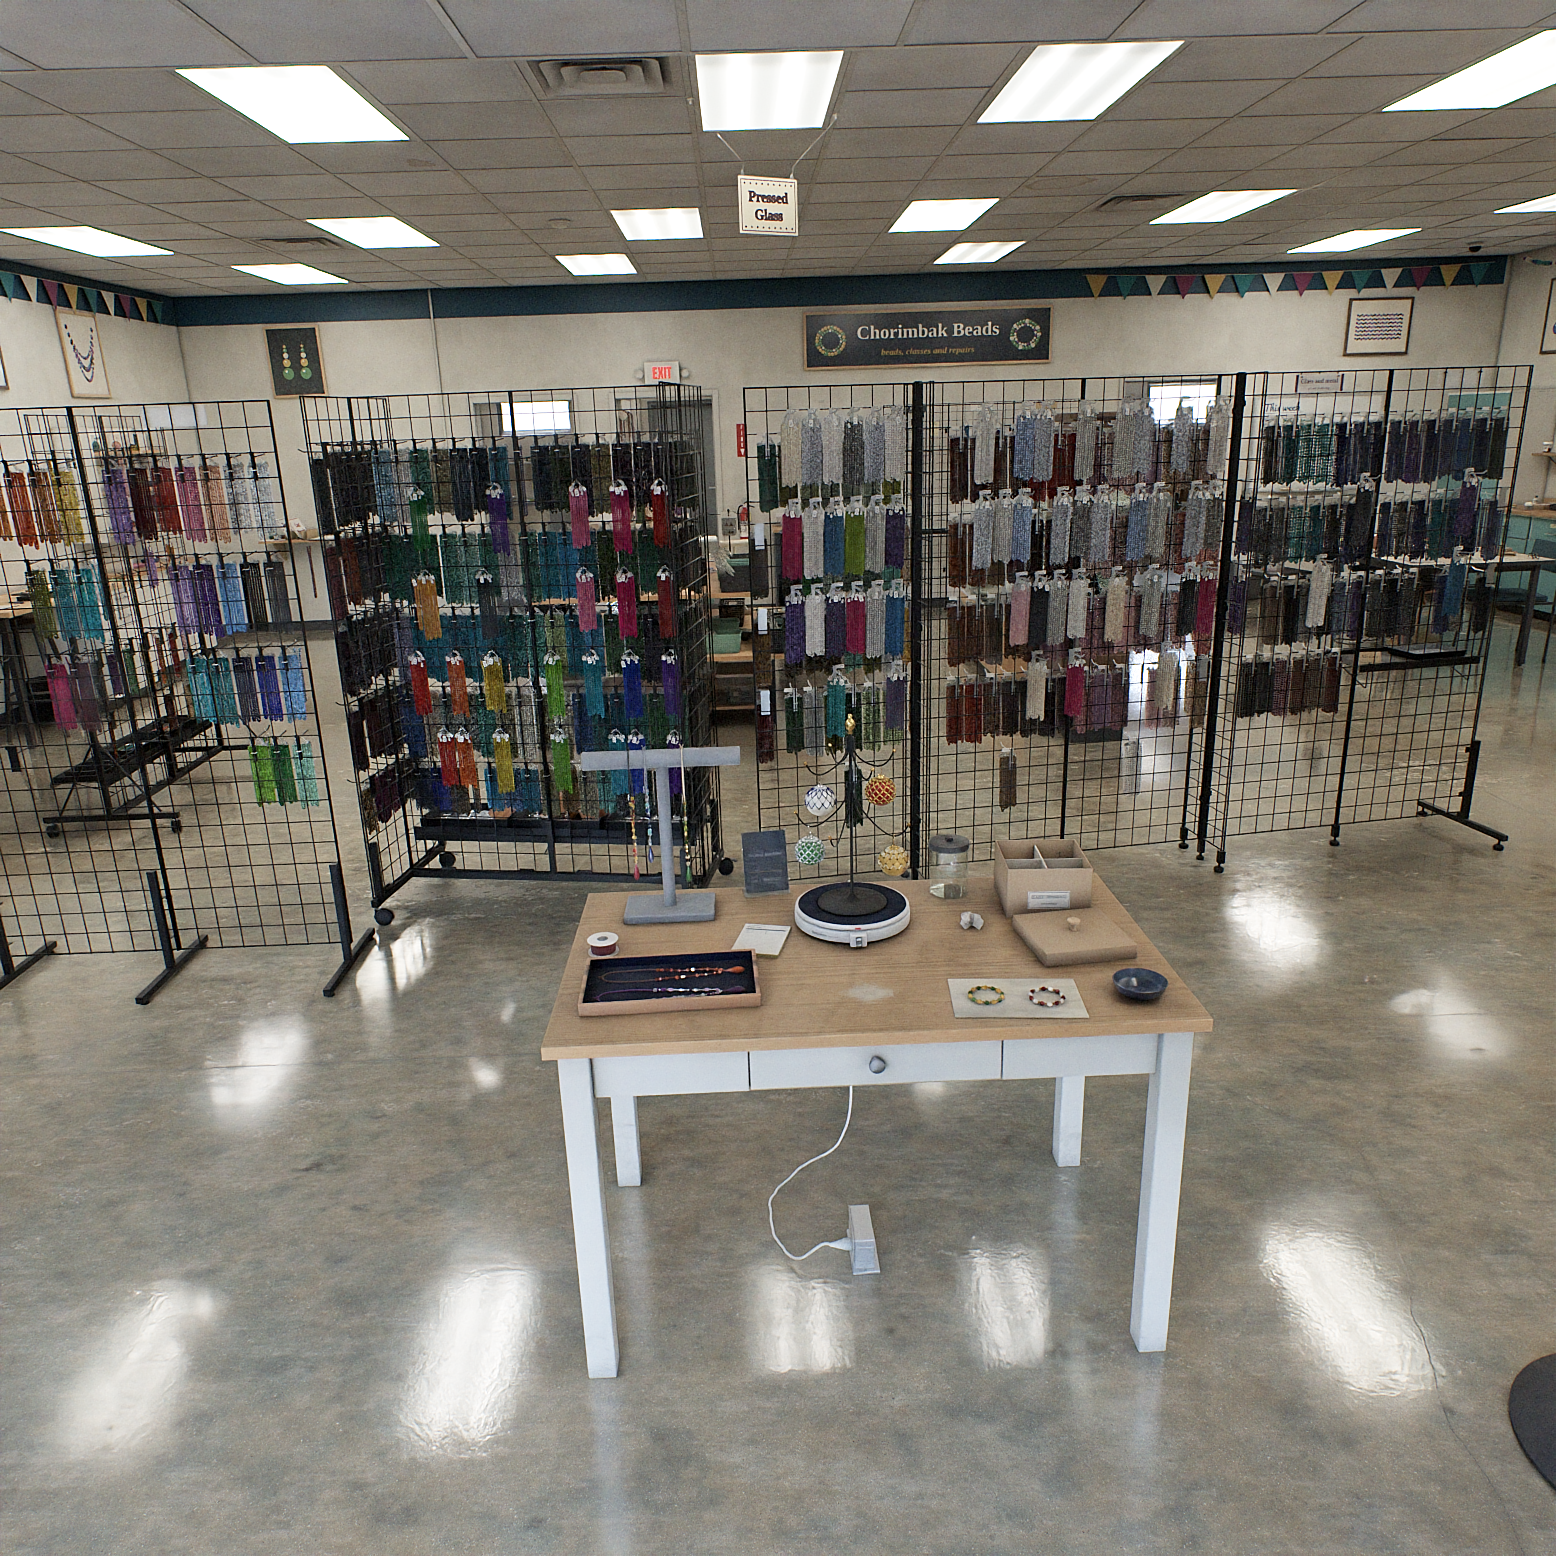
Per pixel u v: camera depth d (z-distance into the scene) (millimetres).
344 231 7325
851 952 2349
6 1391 2295
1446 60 4415
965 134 5321
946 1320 2394
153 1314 2484
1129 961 2271
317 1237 2706
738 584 6615
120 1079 3408
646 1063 2093
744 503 10892
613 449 4073
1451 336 10697
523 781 4485
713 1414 2186
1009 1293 2461
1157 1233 2209
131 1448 2155
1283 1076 3223
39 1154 3060
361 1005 3802
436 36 3131
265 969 4083
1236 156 5987
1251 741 6451
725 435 10779
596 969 2304
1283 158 6075
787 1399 2214
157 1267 2625
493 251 8289
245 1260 2638
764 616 4161
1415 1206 2685
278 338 10403
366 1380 2292
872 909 2430
